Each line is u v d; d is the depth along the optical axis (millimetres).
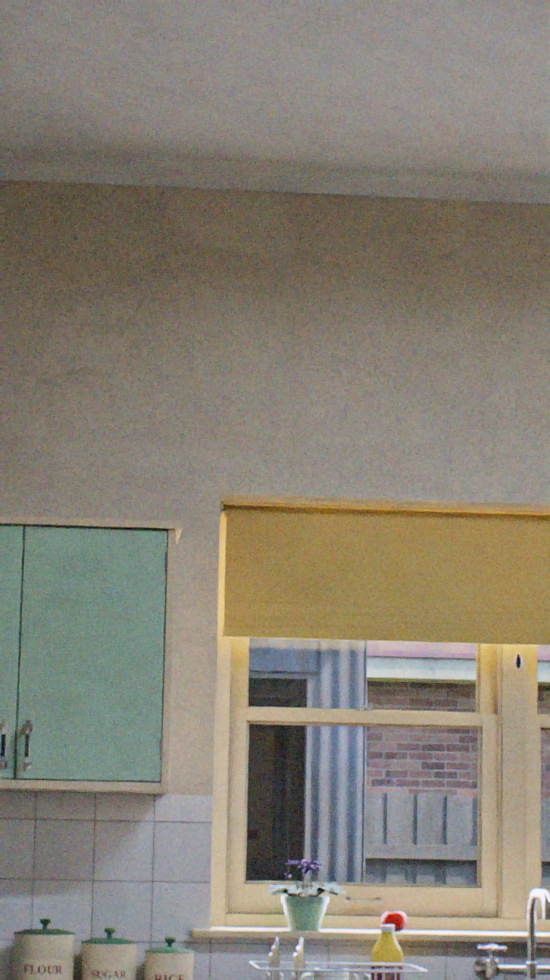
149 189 5831
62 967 5343
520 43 4916
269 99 5315
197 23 4834
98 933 5505
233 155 5750
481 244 5886
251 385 5770
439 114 5399
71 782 5283
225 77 5169
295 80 5180
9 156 5771
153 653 5349
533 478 5796
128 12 4778
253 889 5722
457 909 5759
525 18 4768
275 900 5723
